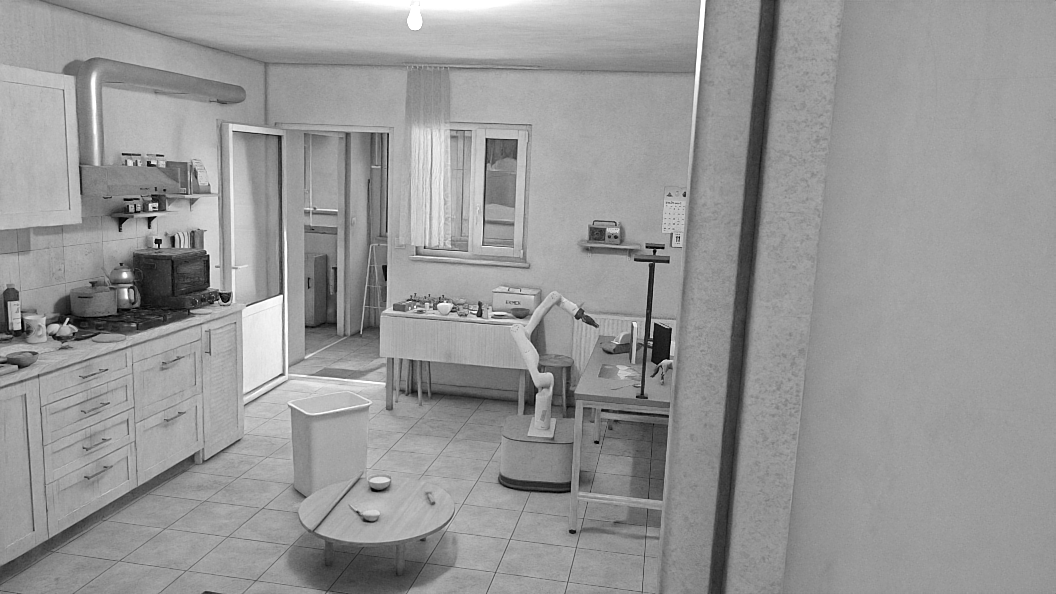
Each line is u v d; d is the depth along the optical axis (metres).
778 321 0.430
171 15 4.194
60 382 3.505
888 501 0.470
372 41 4.790
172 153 5.081
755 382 0.437
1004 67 0.423
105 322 4.212
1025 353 0.444
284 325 6.379
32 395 3.342
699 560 0.477
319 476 4.226
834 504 0.476
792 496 0.479
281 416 5.590
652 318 5.807
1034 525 0.457
